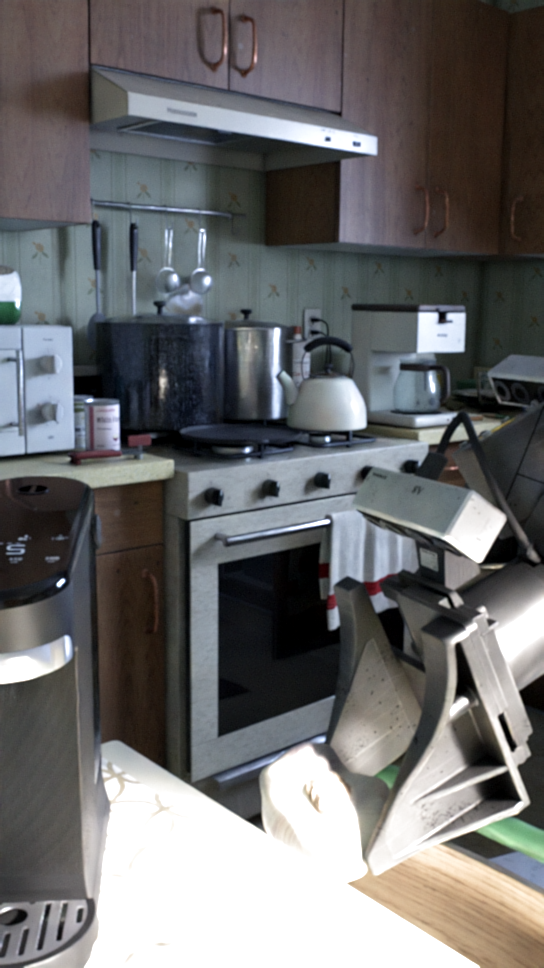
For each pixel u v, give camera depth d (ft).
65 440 6.564
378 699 1.678
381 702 1.682
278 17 7.778
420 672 1.634
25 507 2.566
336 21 8.194
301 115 7.807
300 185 8.883
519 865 3.042
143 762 3.315
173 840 2.825
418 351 8.113
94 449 6.694
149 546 6.634
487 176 9.851
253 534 6.617
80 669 2.324
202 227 8.838
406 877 2.679
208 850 2.776
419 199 9.219
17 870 2.354
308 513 7.207
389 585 1.643
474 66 9.468
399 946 2.366
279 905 2.522
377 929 2.431
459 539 1.390
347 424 7.604
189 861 2.719
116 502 6.397
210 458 7.037
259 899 2.547
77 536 2.366
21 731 2.288
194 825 2.910
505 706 1.426
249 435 7.152
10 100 6.401
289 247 9.483
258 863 2.714
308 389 7.657
